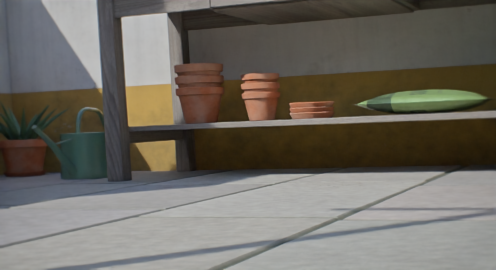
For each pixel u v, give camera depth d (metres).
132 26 3.393
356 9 2.759
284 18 2.922
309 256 1.093
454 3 2.850
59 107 3.539
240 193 2.120
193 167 3.262
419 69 2.964
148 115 3.381
